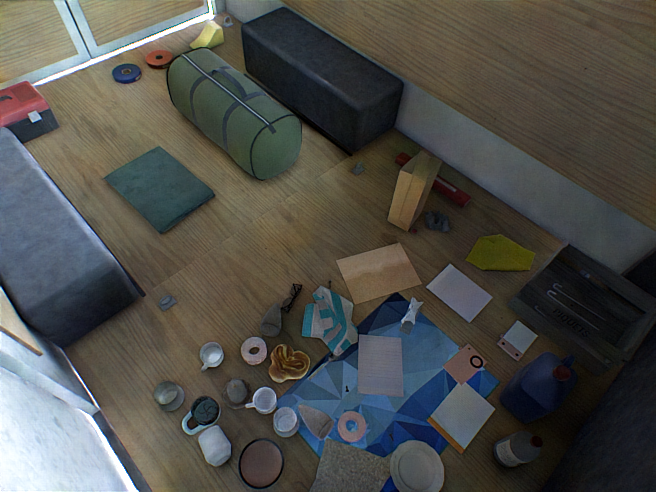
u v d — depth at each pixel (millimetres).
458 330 1732
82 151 2195
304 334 1692
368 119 2111
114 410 1514
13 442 884
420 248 1947
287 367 1579
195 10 2890
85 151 2196
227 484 1402
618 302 1737
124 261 1848
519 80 1710
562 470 1404
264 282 1818
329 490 1388
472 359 1651
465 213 2071
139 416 1506
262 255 1892
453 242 1973
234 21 2918
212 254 1885
